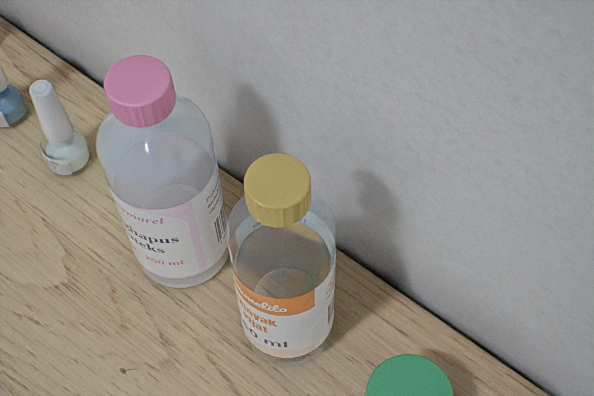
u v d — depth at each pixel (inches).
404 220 17.43
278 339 17.19
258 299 15.80
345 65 14.91
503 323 17.72
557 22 11.02
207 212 17.44
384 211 17.73
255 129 19.03
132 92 14.76
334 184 18.37
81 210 20.76
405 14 12.90
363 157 16.74
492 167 14.16
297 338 17.19
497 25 11.78
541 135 12.78
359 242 19.57
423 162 15.44
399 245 18.36
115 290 19.61
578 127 12.13
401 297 19.35
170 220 16.90
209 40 17.55
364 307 19.24
